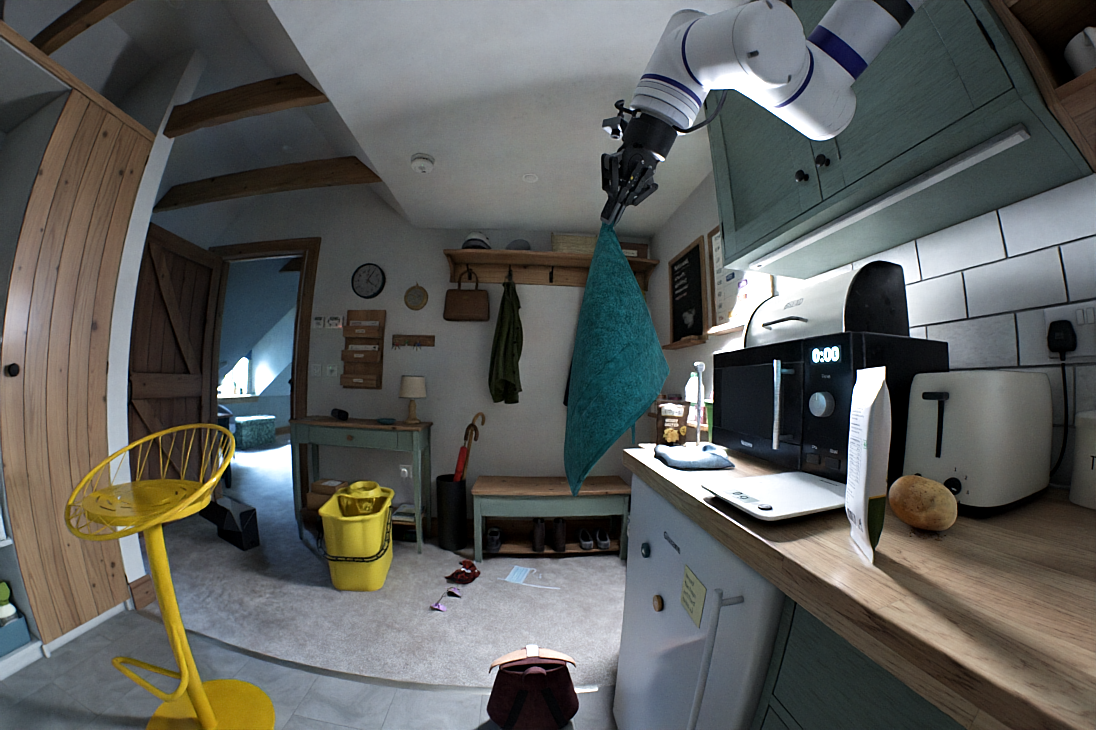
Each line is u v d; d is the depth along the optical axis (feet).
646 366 1.590
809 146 1.846
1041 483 0.830
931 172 1.159
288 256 7.411
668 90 1.302
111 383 2.829
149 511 1.587
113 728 1.066
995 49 0.586
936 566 0.682
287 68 3.368
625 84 3.430
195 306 6.263
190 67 3.072
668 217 6.862
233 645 2.840
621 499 6.551
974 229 1.416
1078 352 0.821
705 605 1.480
